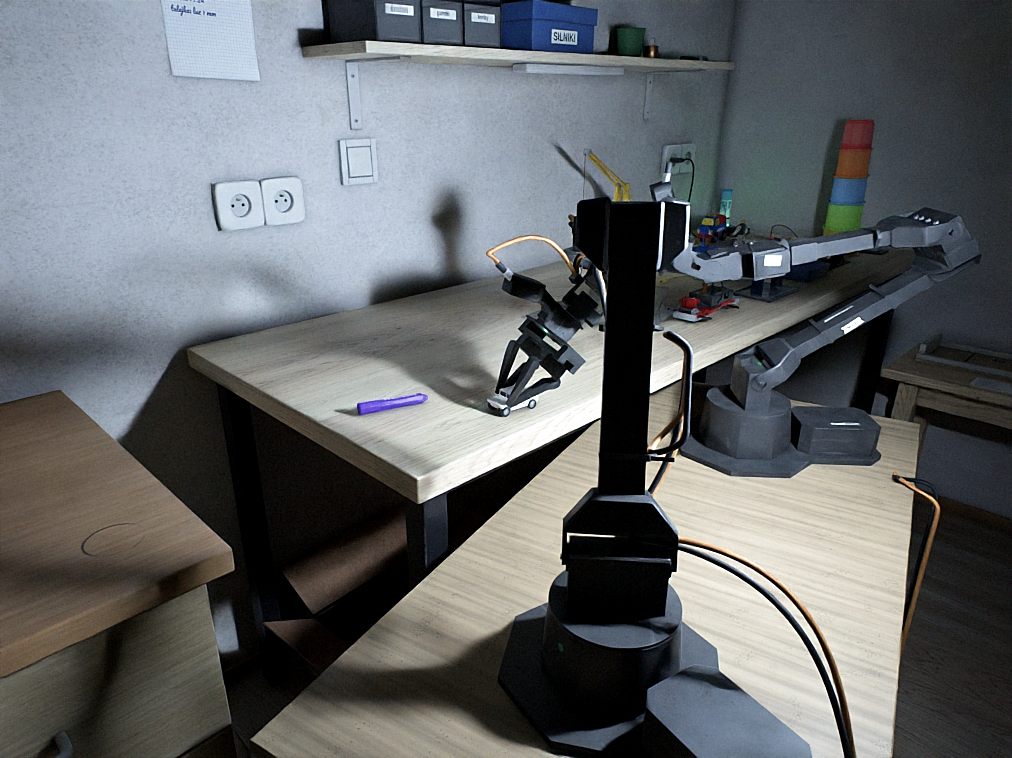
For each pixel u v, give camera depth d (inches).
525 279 35.17
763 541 34.50
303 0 48.60
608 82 73.06
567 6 56.70
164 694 28.99
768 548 33.96
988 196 72.88
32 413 40.27
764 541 34.50
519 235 69.89
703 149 89.24
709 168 91.48
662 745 22.18
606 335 23.69
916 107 75.28
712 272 39.13
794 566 32.66
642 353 23.63
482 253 66.98
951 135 73.74
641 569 24.22
